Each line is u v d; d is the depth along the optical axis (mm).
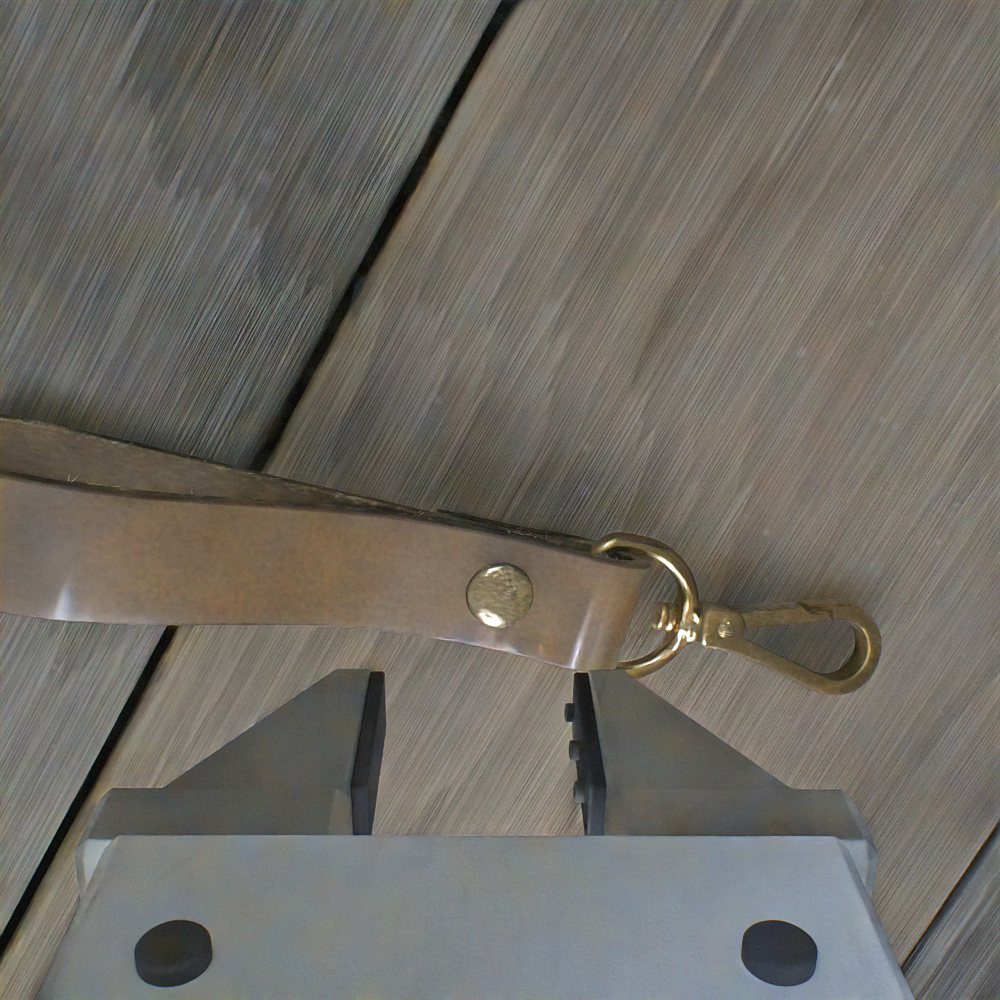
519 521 205
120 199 187
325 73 186
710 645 204
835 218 199
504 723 213
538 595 195
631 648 213
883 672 219
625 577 194
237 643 205
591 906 104
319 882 106
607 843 112
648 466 206
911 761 223
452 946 99
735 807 128
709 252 198
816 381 205
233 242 190
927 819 226
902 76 195
